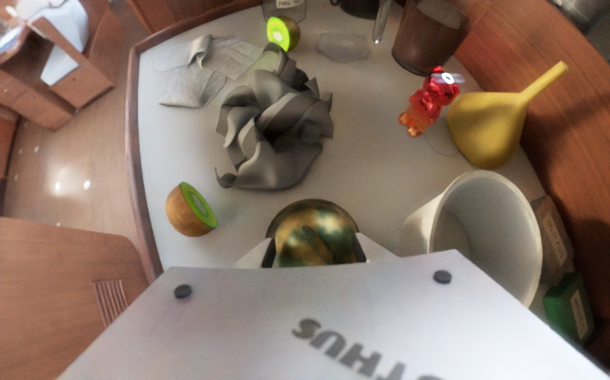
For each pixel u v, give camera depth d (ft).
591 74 0.409
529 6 0.489
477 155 0.747
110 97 4.079
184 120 0.783
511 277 0.472
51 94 3.068
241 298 0.181
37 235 1.325
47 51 2.903
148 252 0.589
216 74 0.848
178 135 0.763
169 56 0.886
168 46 0.921
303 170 0.694
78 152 3.599
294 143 0.764
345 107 0.832
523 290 0.408
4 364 0.614
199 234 0.570
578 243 0.652
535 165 0.808
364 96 0.854
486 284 0.164
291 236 0.433
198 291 0.187
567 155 0.622
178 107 0.801
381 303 0.168
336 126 0.804
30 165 3.389
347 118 0.817
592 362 0.461
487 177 0.467
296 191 0.726
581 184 0.589
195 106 0.768
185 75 0.839
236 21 0.984
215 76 0.845
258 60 0.889
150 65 0.877
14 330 0.786
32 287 1.088
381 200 0.734
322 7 1.052
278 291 0.193
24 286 1.014
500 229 0.553
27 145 3.552
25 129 3.704
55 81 2.830
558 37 0.457
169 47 0.910
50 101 3.033
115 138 3.748
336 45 0.942
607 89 0.378
